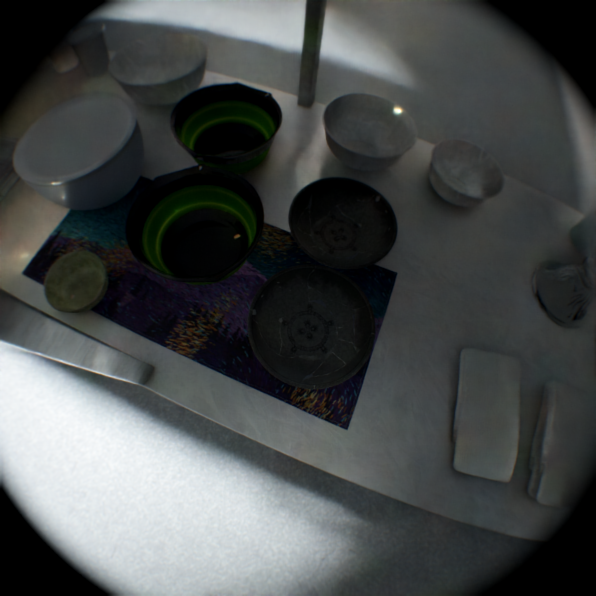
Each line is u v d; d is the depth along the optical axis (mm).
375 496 672
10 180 629
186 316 574
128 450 669
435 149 693
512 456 503
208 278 498
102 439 673
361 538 636
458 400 543
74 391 706
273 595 579
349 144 773
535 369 583
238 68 1214
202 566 592
